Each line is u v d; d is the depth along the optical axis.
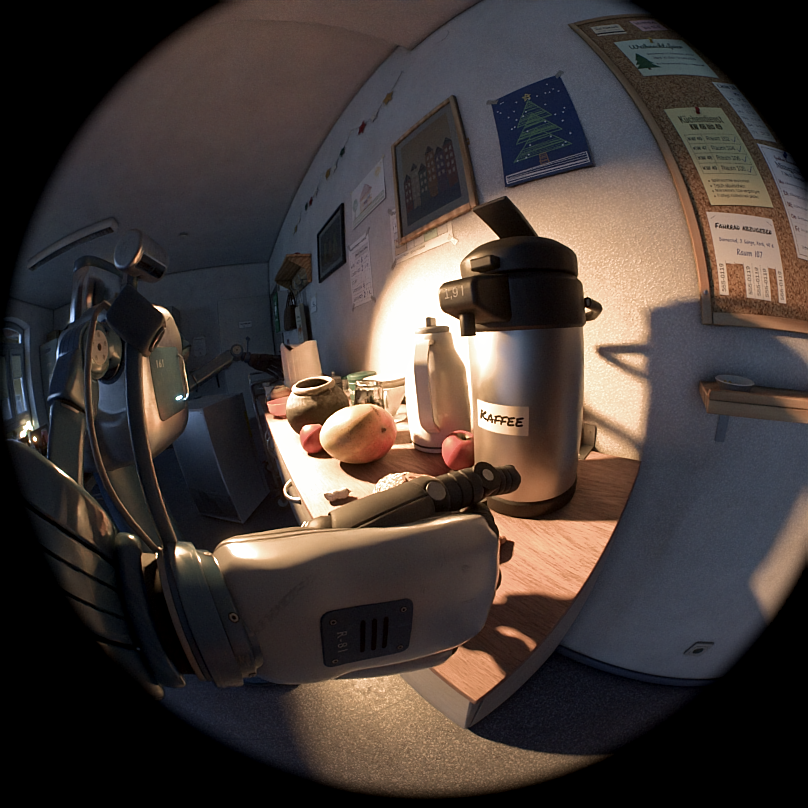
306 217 1.667
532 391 0.271
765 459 0.145
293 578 0.063
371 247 0.968
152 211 1.136
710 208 0.175
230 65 0.323
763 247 0.110
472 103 0.457
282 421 0.815
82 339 0.166
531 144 0.395
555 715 0.203
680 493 0.293
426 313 0.779
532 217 0.458
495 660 0.114
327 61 0.574
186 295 2.838
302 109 0.912
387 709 0.331
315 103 0.893
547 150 0.374
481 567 0.107
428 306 0.766
